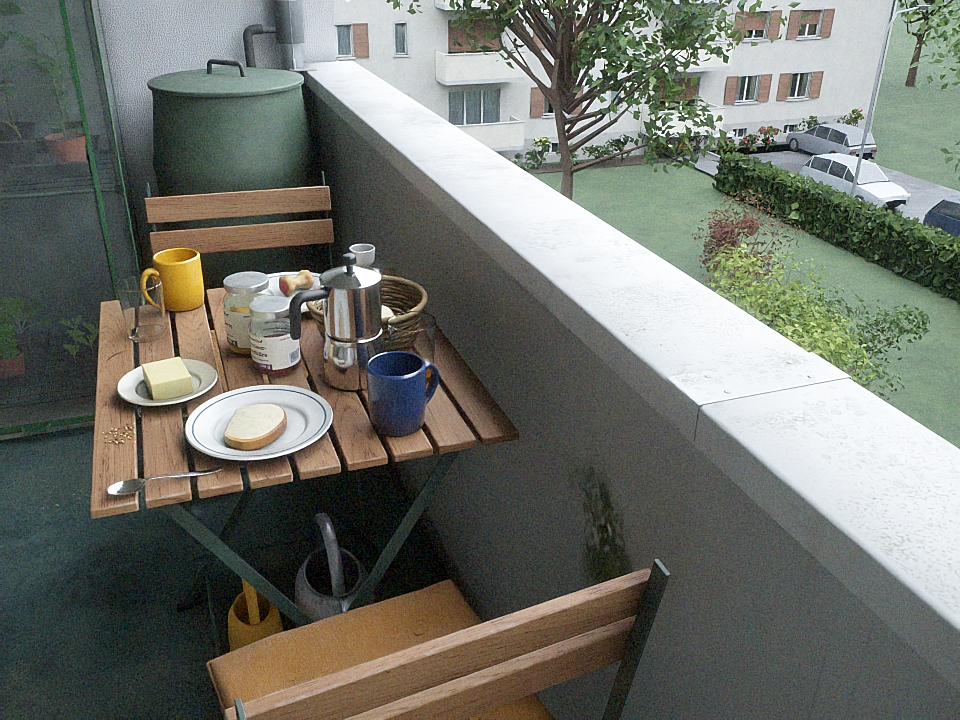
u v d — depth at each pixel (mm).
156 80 2419
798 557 795
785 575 818
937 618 603
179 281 1555
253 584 1244
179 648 1836
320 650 1162
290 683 1122
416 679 771
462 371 1386
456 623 1206
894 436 801
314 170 2574
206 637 1865
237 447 1160
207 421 1217
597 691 1292
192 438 1169
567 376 1226
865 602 669
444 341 1483
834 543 693
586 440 1197
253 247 2038
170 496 1089
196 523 1170
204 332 1511
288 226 2047
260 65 2745
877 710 726
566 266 1183
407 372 1244
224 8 2642
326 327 1306
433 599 1254
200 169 2358
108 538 2156
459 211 1459
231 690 1100
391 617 1220
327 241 2079
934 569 638
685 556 988
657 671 1097
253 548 2005
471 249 1538
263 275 1424
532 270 1197
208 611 1934
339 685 726
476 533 1772
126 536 2164
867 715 738
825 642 777
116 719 1673
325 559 1862
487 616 1786
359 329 1287
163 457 1164
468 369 1392
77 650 1829
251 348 1358
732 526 889
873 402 857
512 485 1517
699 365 925
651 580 833
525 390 1389
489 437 1214
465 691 821
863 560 664
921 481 737
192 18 2625
